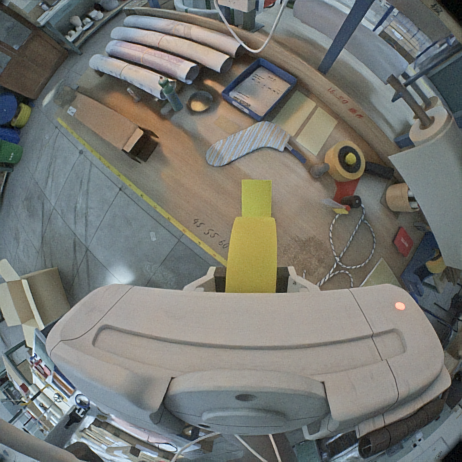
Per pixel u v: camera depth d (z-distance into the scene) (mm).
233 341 71
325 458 605
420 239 433
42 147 1338
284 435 268
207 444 1195
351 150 379
